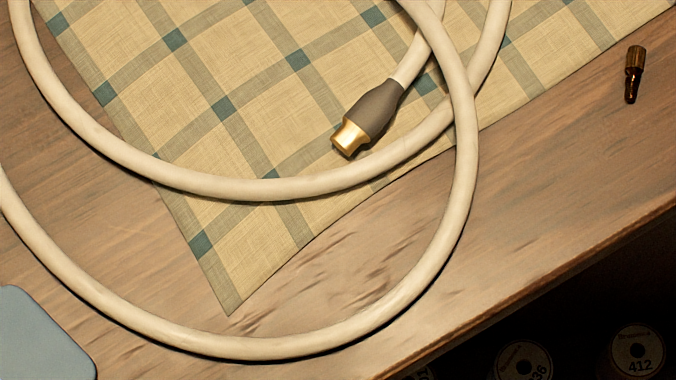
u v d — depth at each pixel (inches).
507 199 20.01
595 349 33.84
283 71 20.53
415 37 20.41
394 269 19.71
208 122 20.29
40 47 20.41
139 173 19.87
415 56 20.21
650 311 33.00
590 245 19.83
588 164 20.17
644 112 20.40
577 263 19.81
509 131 20.31
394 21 20.77
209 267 19.67
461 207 19.61
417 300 19.59
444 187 20.06
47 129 20.28
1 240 19.80
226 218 19.87
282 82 20.48
